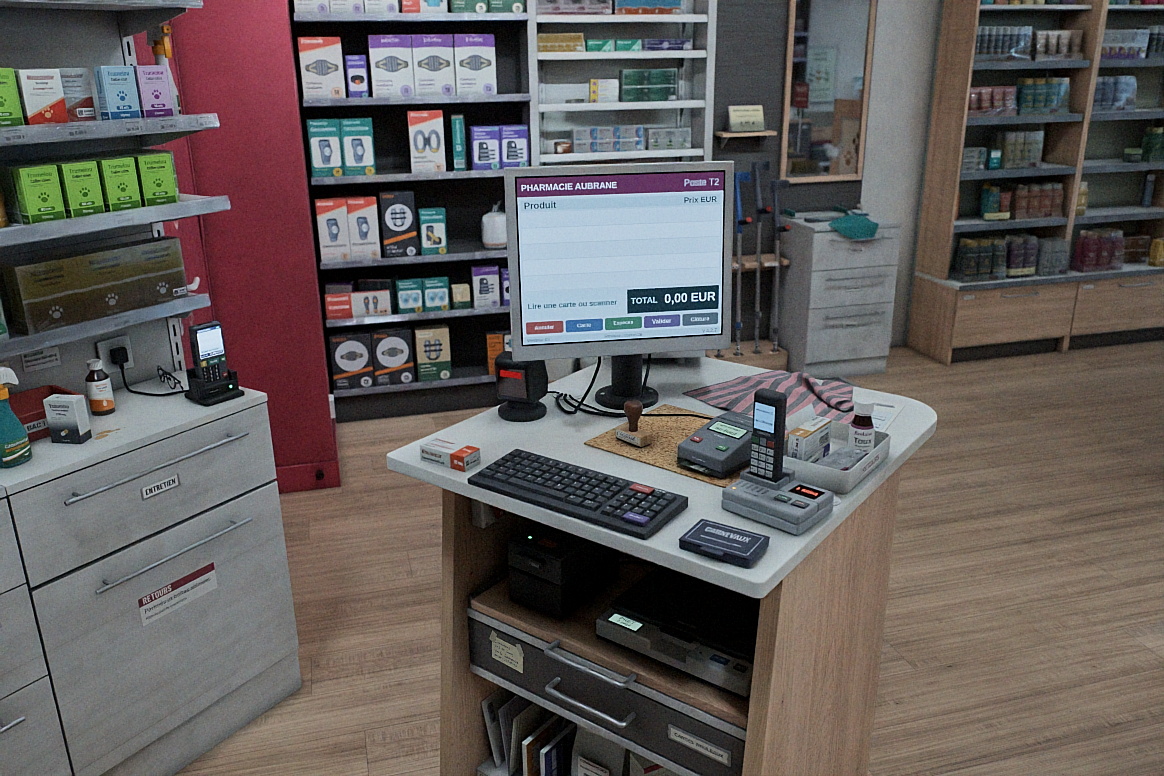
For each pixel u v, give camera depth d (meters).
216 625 2.334
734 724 1.450
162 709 2.243
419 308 4.459
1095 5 4.951
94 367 2.174
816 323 4.914
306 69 3.996
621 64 4.626
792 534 1.322
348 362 4.444
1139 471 3.907
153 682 2.209
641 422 1.720
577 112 4.642
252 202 3.433
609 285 1.616
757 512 1.351
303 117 4.306
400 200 4.275
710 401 1.823
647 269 1.619
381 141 4.433
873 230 4.821
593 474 1.467
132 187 2.027
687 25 4.652
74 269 2.083
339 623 2.929
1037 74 5.249
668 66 4.691
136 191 2.036
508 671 1.743
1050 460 4.022
